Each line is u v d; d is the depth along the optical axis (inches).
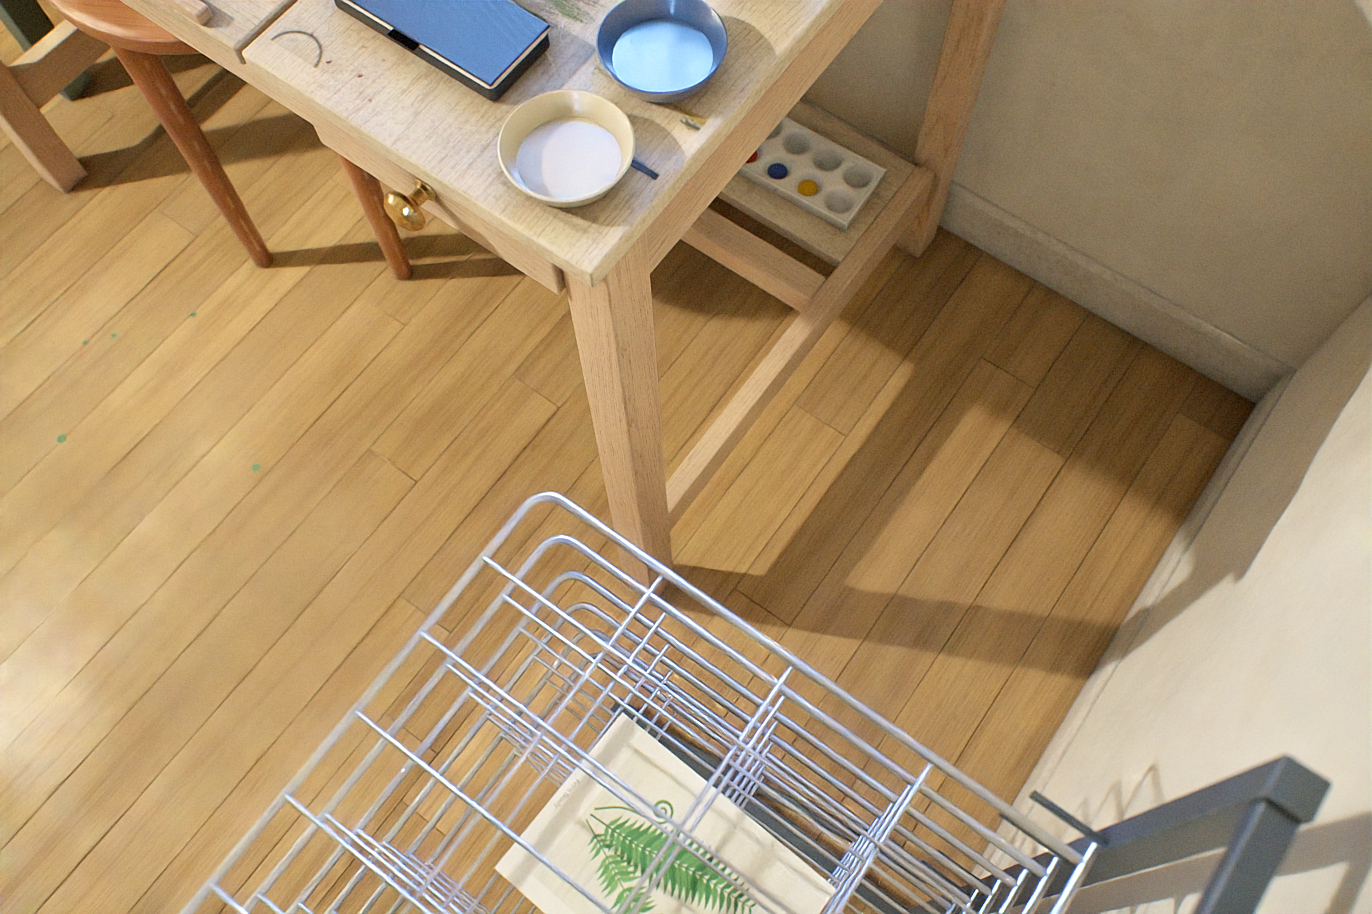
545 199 30.83
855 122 66.78
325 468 63.19
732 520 61.81
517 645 59.36
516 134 32.07
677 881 30.74
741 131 35.53
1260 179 52.98
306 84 33.34
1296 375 59.87
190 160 59.03
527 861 30.97
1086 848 25.44
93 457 63.58
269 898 54.91
